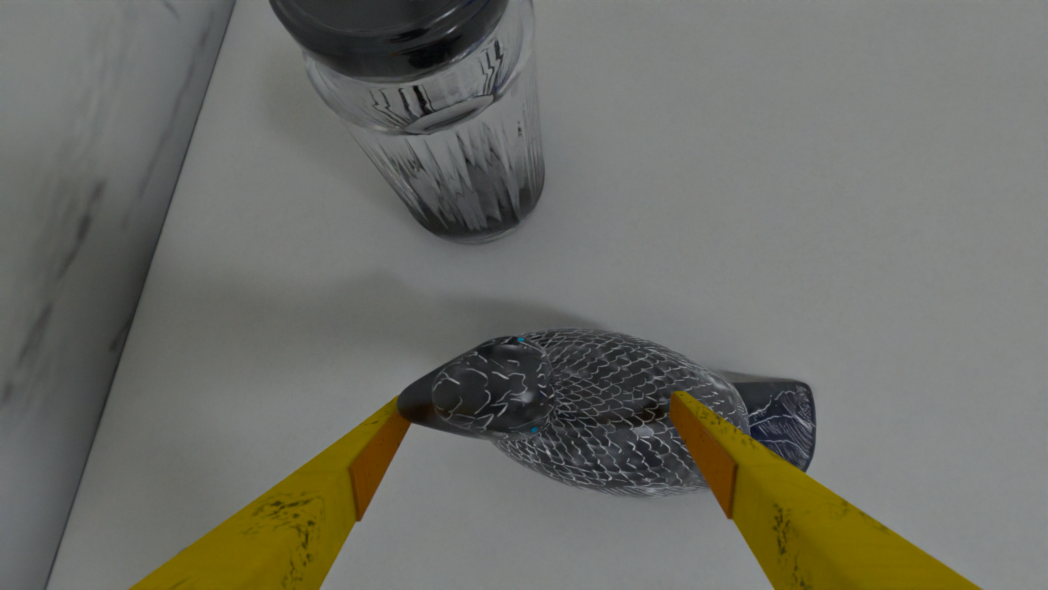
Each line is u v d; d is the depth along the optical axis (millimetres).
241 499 215
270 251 246
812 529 70
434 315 229
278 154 260
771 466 89
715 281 221
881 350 207
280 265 243
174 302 243
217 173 261
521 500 204
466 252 236
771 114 241
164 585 61
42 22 207
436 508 207
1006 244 214
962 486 191
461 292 231
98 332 245
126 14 244
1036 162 223
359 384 224
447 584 199
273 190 255
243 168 260
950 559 185
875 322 211
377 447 108
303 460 217
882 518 191
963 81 236
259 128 266
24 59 202
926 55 242
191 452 222
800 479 84
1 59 194
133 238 259
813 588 66
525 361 107
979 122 230
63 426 232
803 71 245
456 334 226
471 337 225
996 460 193
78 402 238
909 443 197
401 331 228
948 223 219
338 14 107
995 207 219
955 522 188
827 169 231
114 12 238
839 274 217
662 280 224
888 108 236
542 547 199
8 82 197
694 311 219
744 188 232
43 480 225
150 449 224
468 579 198
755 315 216
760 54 250
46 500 227
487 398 103
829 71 244
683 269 224
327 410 222
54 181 218
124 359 237
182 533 213
